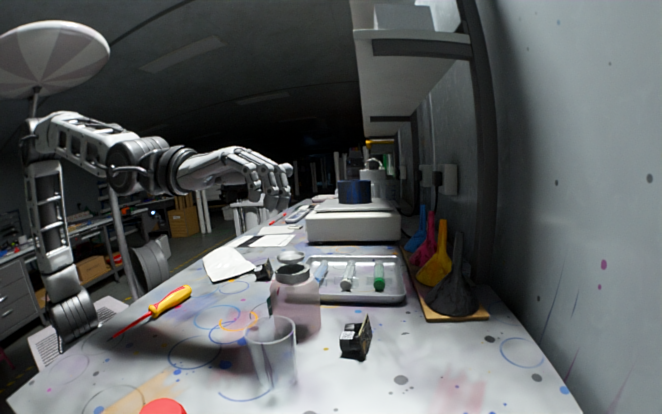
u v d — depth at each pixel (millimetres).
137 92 3145
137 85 2887
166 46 2086
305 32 2371
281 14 1924
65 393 219
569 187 209
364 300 415
